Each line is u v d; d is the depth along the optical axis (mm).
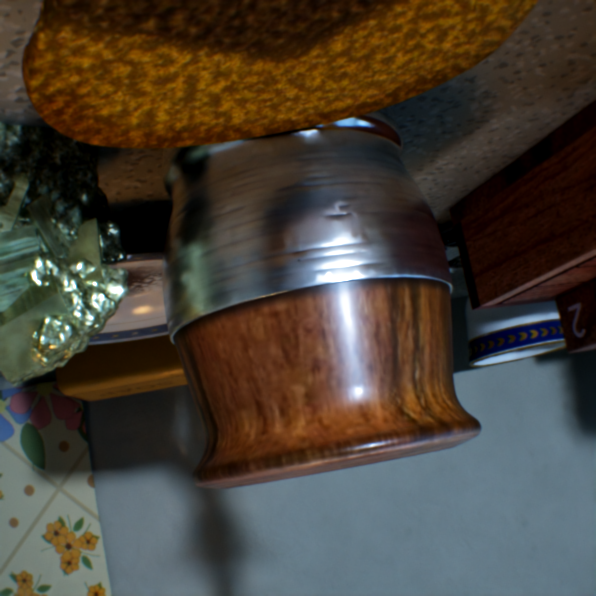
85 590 516
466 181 308
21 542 524
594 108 247
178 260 208
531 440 533
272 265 191
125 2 114
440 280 207
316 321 189
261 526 526
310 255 190
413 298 198
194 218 206
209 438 209
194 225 205
